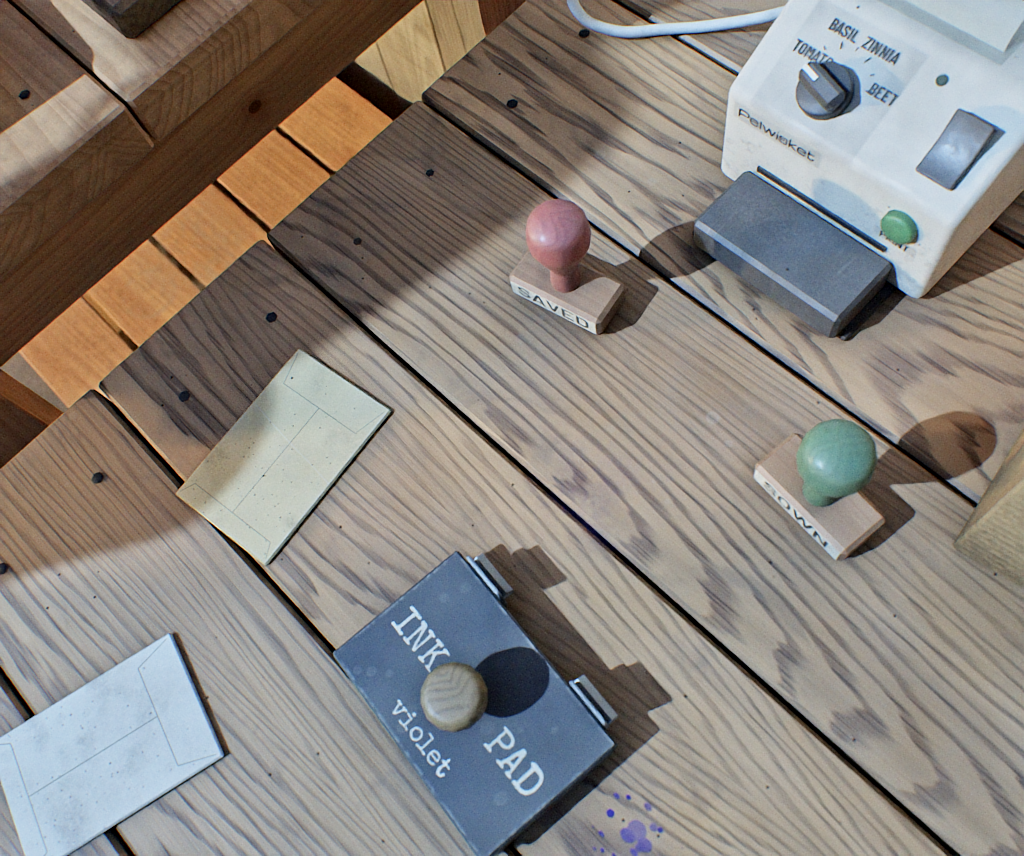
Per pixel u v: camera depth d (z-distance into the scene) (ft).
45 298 1.768
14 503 1.486
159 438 1.488
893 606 1.224
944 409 1.312
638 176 1.533
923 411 1.316
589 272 1.414
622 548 1.309
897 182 1.217
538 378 1.424
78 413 1.530
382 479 1.403
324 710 1.289
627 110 1.586
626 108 1.588
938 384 1.327
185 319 1.565
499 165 1.582
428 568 1.341
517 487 1.366
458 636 1.242
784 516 1.289
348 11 1.853
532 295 1.435
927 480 1.277
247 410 1.473
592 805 1.192
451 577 1.273
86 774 1.298
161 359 1.543
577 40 1.659
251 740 1.290
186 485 1.441
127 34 1.482
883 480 1.287
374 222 1.578
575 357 1.427
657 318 1.430
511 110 1.624
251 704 1.308
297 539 1.388
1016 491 1.023
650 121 1.570
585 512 1.334
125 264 3.875
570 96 1.615
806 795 1.159
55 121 1.463
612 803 1.189
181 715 1.308
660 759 1.200
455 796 1.168
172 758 1.288
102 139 1.464
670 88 1.589
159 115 1.515
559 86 1.627
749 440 1.337
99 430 1.512
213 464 1.447
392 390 1.456
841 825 1.141
